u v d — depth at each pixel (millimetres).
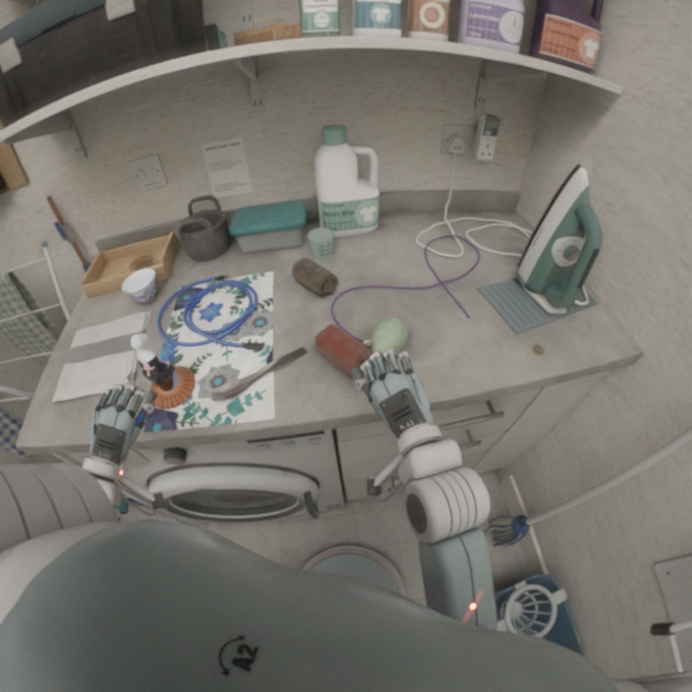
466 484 244
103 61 308
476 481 247
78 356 541
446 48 371
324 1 369
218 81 543
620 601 534
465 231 806
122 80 321
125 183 661
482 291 641
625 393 592
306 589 74
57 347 564
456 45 367
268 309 616
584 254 474
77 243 740
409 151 751
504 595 923
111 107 513
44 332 765
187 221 632
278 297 640
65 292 847
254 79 547
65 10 218
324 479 820
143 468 619
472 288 652
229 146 664
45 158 535
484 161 792
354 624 60
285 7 448
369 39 354
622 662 455
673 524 431
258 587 70
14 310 658
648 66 331
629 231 520
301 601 67
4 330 706
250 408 476
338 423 480
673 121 336
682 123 320
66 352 554
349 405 480
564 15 353
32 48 237
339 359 483
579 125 565
